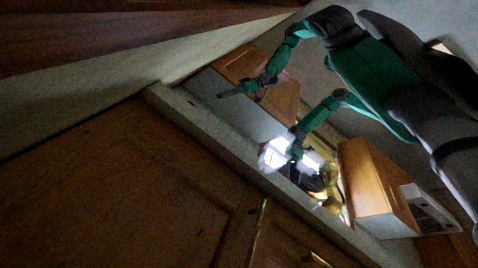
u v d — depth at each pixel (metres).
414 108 0.315
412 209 1.429
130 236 0.248
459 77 0.358
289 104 1.309
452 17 1.562
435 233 1.482
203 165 0.381
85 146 0.283
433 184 2.224
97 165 0.281
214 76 1.043
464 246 1.513
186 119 0.397
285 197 0.427
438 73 0.385
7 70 0.061
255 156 0.442
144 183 0.299
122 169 0.293
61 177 0.246
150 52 0.181
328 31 0.441
